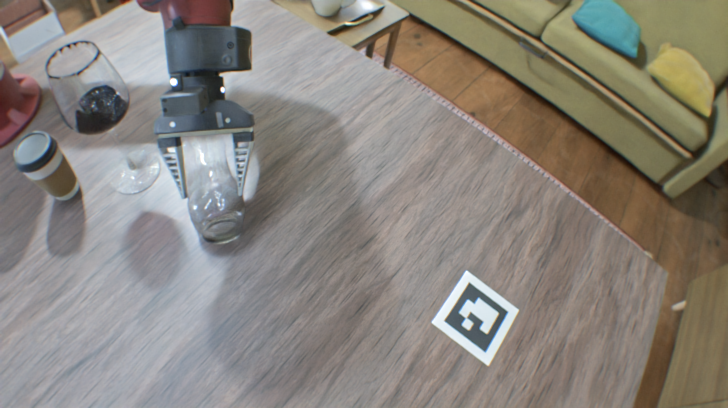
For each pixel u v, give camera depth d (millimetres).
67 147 532
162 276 460
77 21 1721
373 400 428
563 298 539
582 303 539
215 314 449
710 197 1813
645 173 1688
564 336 507
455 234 567
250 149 459
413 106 696
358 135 637
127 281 447
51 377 365
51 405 349
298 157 593
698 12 1428
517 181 643
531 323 510
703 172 1442
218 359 422
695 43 1494
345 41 1066
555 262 570
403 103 695
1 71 486
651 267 597
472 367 466
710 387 856
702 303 1136
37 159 399
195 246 490
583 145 1800
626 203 1647
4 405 332
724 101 1474
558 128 1830
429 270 529
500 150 675
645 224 1601
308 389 423
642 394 1169
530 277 549
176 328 431
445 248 552
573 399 459
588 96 1664
